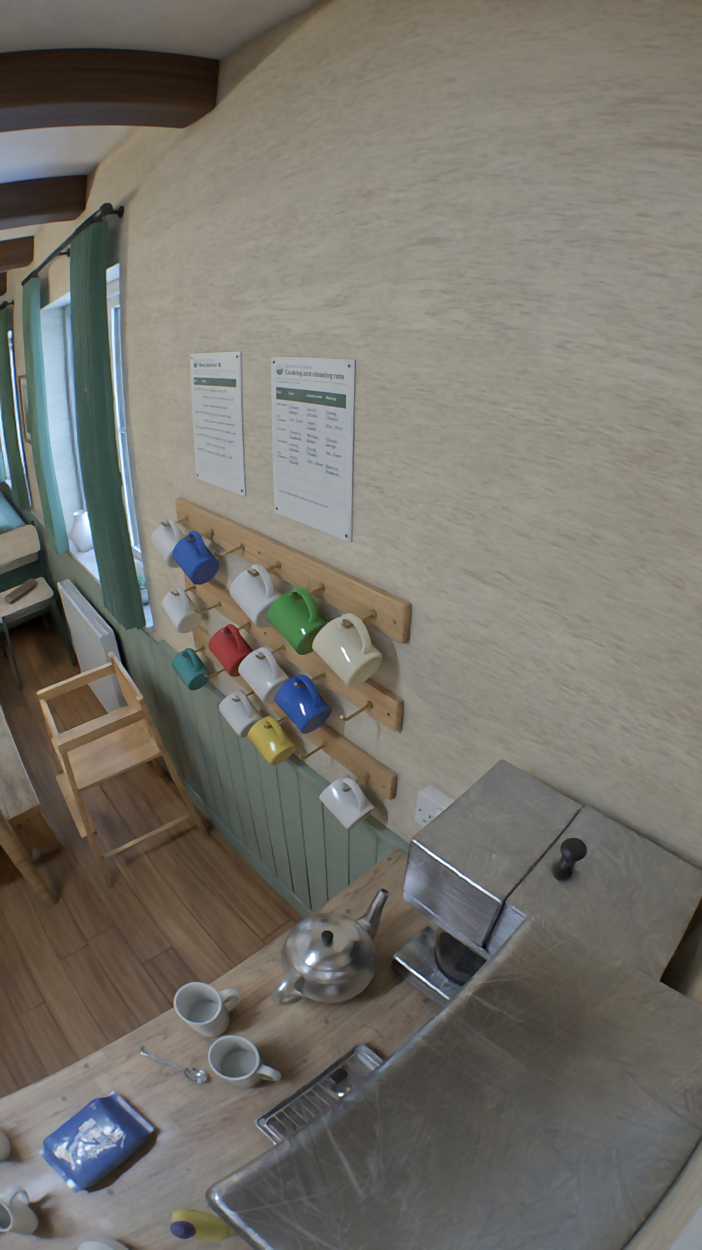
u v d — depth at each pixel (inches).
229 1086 25.21
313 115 22.55
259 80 23.24
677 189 13.23
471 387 24.89
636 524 21.55
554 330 20.50
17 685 115.22
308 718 41.05
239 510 44.41
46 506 88.07
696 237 13.91
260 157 26.99
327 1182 6.36
